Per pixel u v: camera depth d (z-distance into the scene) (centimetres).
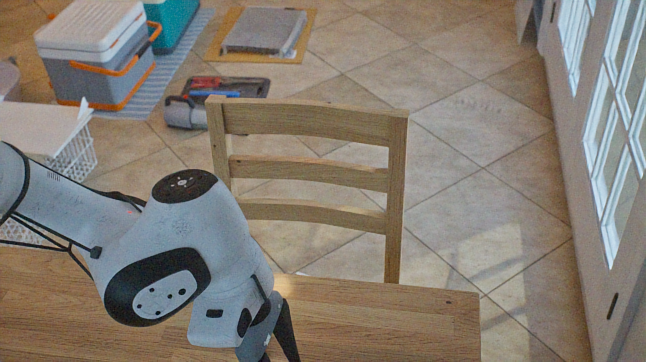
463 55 330.6
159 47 339.7
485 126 284.8
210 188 71.8
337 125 133.7
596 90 220.3
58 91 303.4
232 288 76.6
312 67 328.3
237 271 76.2
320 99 306.4
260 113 135.2
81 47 284.1
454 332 112.5
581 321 205.8
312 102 133.0
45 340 115.1
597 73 217.7
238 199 148.7
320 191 257.6
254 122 136.8
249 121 136.8
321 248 234.4
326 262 229.3
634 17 182.4
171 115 287.7
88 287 123.9
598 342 191.8
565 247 229.6
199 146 283.2
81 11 305.0
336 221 147.1
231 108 135.1
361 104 301.8
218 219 72.2
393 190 137.2
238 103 134.2
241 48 341.7
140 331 115.6
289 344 92.8
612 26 205.6
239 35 346.3
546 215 241.9
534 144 273.9
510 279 220.1
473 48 335.3
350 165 138.5
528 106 294.7
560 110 275.1
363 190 256.9
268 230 242.5
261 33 347.6
